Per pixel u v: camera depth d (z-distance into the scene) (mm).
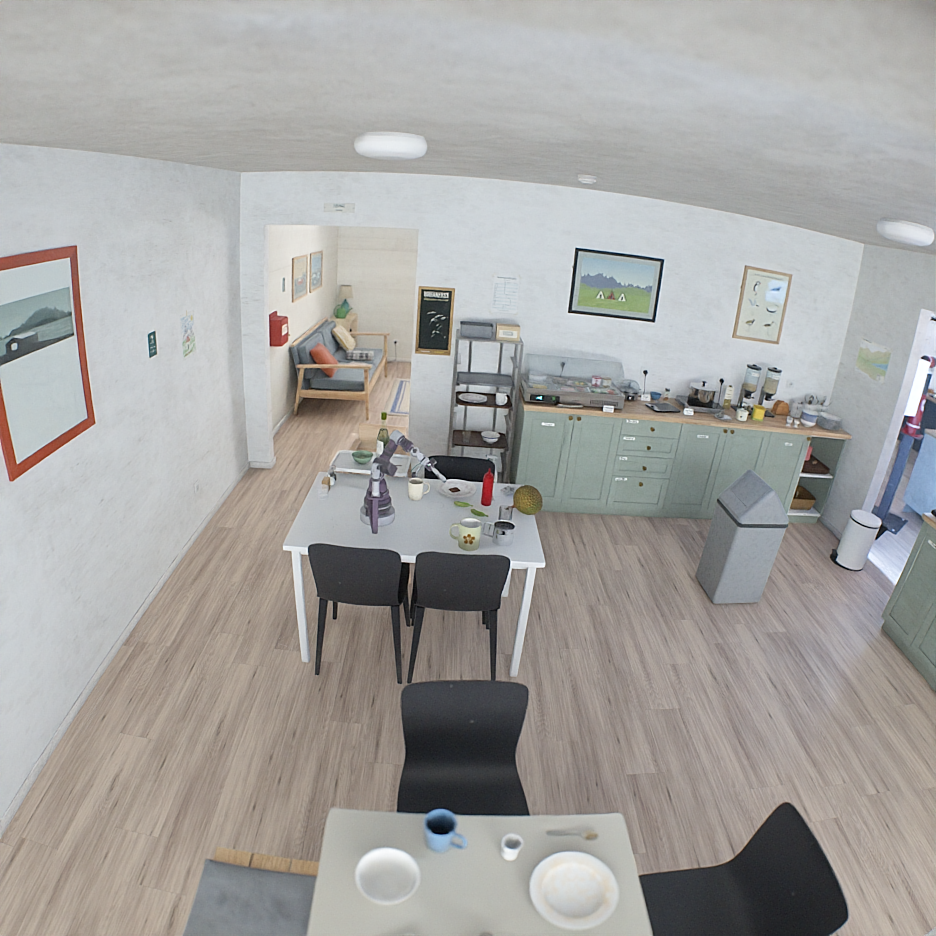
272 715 2511
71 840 1708
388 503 2764
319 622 2728
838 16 484
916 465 4842
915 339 3571
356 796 2154
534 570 2622
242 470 4771
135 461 2941
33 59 757
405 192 4067
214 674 2702
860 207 2059
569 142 1897
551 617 3376
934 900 1531
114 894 1556
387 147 1987
